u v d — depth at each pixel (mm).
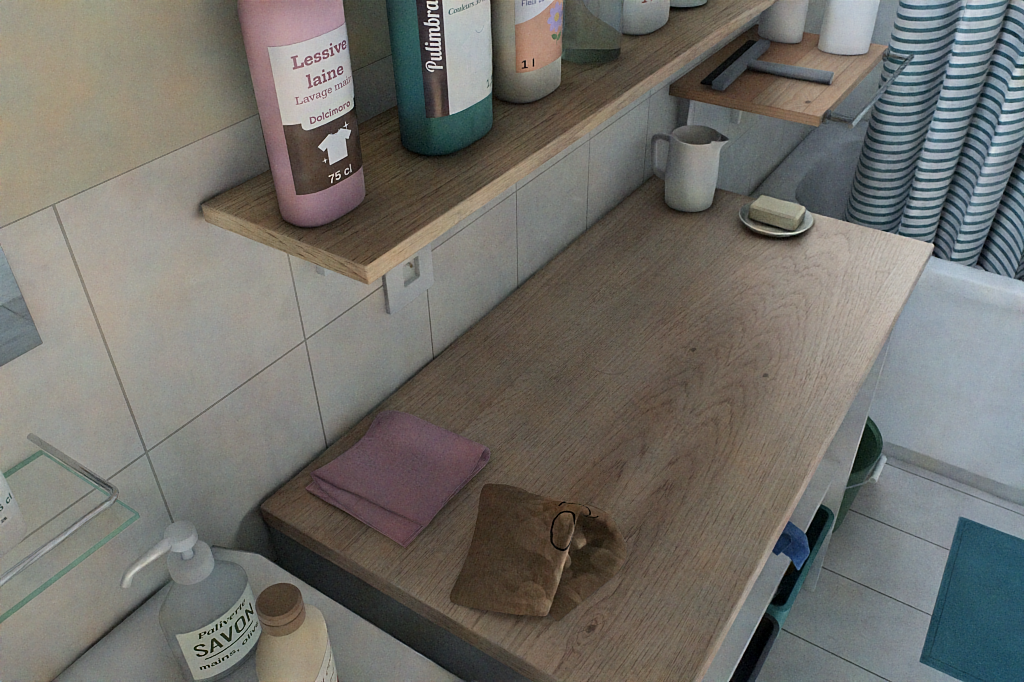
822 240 1355
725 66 1518
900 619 1792
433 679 763
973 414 1946
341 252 668
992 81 1769
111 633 806
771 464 968
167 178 706
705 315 1198
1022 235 1801
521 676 805
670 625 804
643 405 1050
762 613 1366
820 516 1691
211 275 778
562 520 822
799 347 1137
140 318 729
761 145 2064
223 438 859
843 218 2086
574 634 798
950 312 1854
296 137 647
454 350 1143
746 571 851
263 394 887
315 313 914
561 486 946
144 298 726
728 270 1289
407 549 879
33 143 605
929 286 1838
